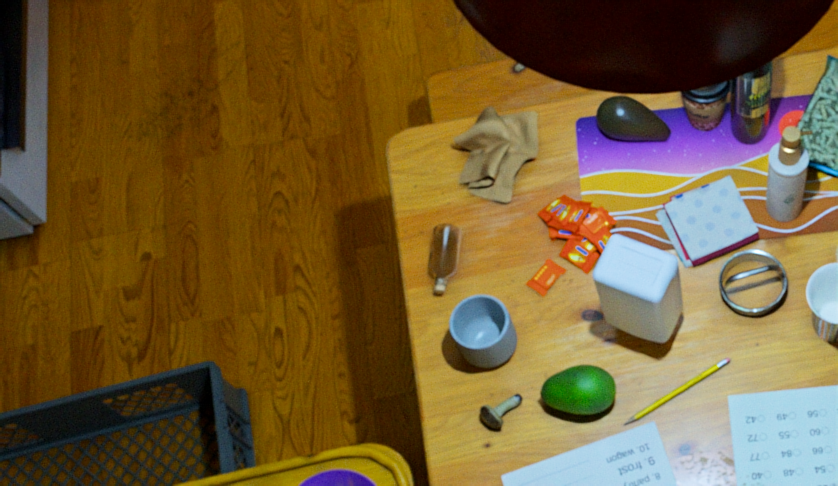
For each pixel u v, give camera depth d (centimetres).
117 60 271.1
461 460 157.2
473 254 170.6
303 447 233.1
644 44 75.6
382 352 242.5
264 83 269.9
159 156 260.5
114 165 259.1
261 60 272.6
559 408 157.2
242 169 259.9
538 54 77.7
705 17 75.2
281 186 258.4
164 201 255.7
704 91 170.2
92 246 250.3
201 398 233.0
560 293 168.4
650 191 176.0
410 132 179.1
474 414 160.1
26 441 231.5
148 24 275.8
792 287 170.3
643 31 74.9
